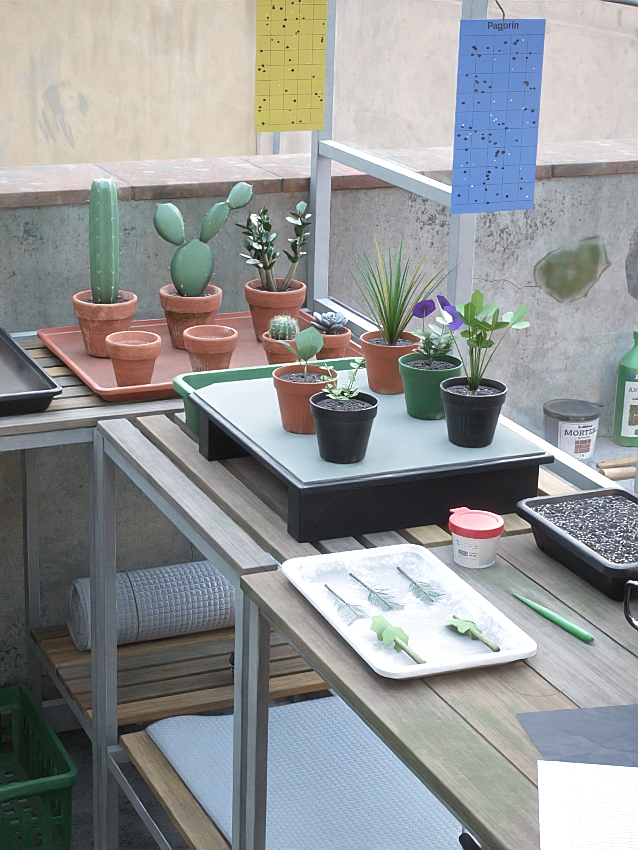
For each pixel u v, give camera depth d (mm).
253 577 2124
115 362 2797
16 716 3237
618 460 3563
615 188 3577
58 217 3116
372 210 3366
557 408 3581
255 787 2194
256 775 2191
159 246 3209
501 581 2134
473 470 2279
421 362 2471
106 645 2795
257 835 2248
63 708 3376
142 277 3213
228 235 3259
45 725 3083
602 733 1772
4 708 3223
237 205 3038
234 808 2272
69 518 3301
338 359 2762
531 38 1815
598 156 3599
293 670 3092
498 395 2304
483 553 2161
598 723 1793
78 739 3365
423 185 2868
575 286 3605
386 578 2128
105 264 2946
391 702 1825
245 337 3140
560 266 3581
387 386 2542
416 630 1990
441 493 2294
